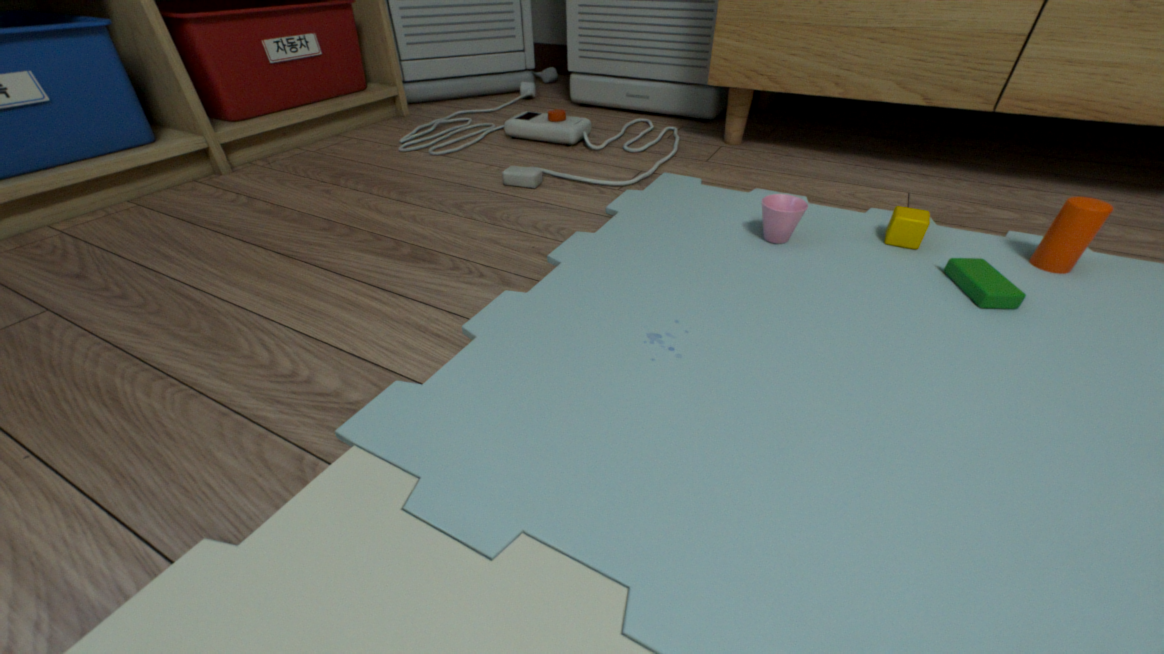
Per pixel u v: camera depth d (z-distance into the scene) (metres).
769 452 0.338
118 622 0.256
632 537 0.290
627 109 1.104
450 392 0.386
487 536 0.291
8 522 0.313
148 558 0.293
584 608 0.259
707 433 0.352
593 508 0.305
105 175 0.681
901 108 1.086
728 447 0.342
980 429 0.354
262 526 0.297
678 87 0.996
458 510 0.305
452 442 0.347
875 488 0.316
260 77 0.819
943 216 0.655
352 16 0.923
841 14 0.694
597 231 0.606
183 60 0.769
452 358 0.418
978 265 0.501
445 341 0.452
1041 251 0.524
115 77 0.665
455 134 0.961
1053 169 0.787
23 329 0.470
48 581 0.283
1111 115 0.625
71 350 0.445
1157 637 0.249
